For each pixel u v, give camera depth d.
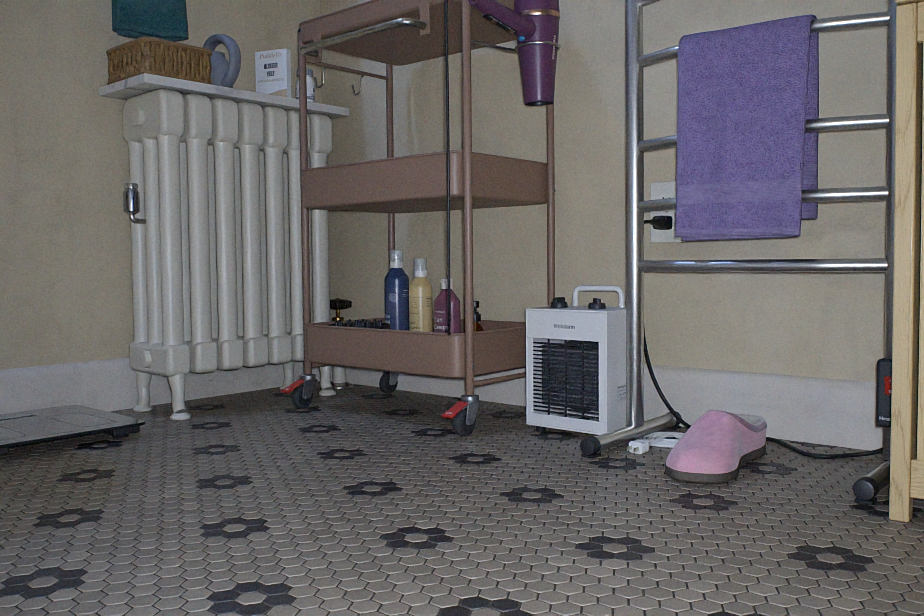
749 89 1.217
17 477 1.215
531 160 1.760
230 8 1.977
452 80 1.894
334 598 0.770
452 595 0.775
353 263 2.140
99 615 0.734
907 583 0.785
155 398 1.842
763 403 1.443
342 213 2.159
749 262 1.243
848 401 1.351
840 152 1.355
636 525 0.974
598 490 1.124
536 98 1.500
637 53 1.377
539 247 1.757
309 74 1.903
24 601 0.763
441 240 1.937
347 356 1.672
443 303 1.794
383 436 1.487
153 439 1.479
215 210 1.754
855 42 1.332
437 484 1.164
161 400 1.853
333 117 1.995
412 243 1.999
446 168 1.477
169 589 0.791
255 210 1.804
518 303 1.799
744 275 1.470
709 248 1.510
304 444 1.427
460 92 1.880
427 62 1.941
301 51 1.644
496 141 1.819
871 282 1.333
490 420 1.629
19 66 1.619
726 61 1.237
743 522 0.976
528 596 0.768
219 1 1.954
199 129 1.685
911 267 0.949
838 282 1.366
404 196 1.548
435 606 0.747
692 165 1.279
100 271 1.754
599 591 0.777
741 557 0.863
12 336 1.623
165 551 0.897
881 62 1.308
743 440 1.245
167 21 1.760
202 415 1.711
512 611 0.735
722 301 1.499
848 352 1.361
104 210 1.757
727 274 1.490
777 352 1.438
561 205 1.716
